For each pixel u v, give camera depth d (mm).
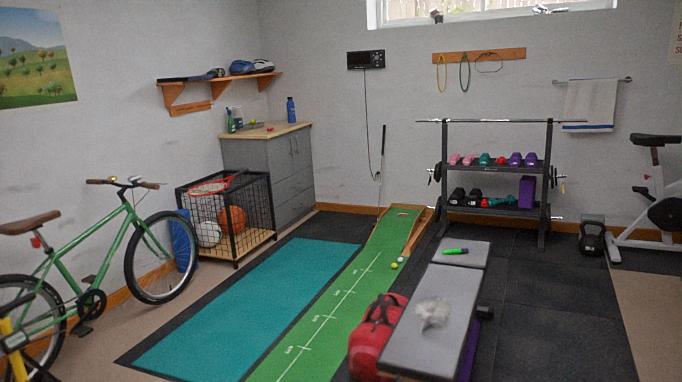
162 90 3121
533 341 2254
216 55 3615
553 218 3285
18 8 2242
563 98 3280
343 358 2211
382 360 1528
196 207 3478
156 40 3050
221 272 3235
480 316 2479
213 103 3481
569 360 2103
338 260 3282
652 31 2951
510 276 2905
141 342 2455
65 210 2537
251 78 4068
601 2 3212
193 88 3402
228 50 3748
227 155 3715
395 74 3734
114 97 2780
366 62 3759
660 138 2822
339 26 3808
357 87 3904
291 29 3996
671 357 2087
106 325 2652
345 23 3779
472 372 2065
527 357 2141
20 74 2270
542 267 2995
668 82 2997
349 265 3194
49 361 2163
